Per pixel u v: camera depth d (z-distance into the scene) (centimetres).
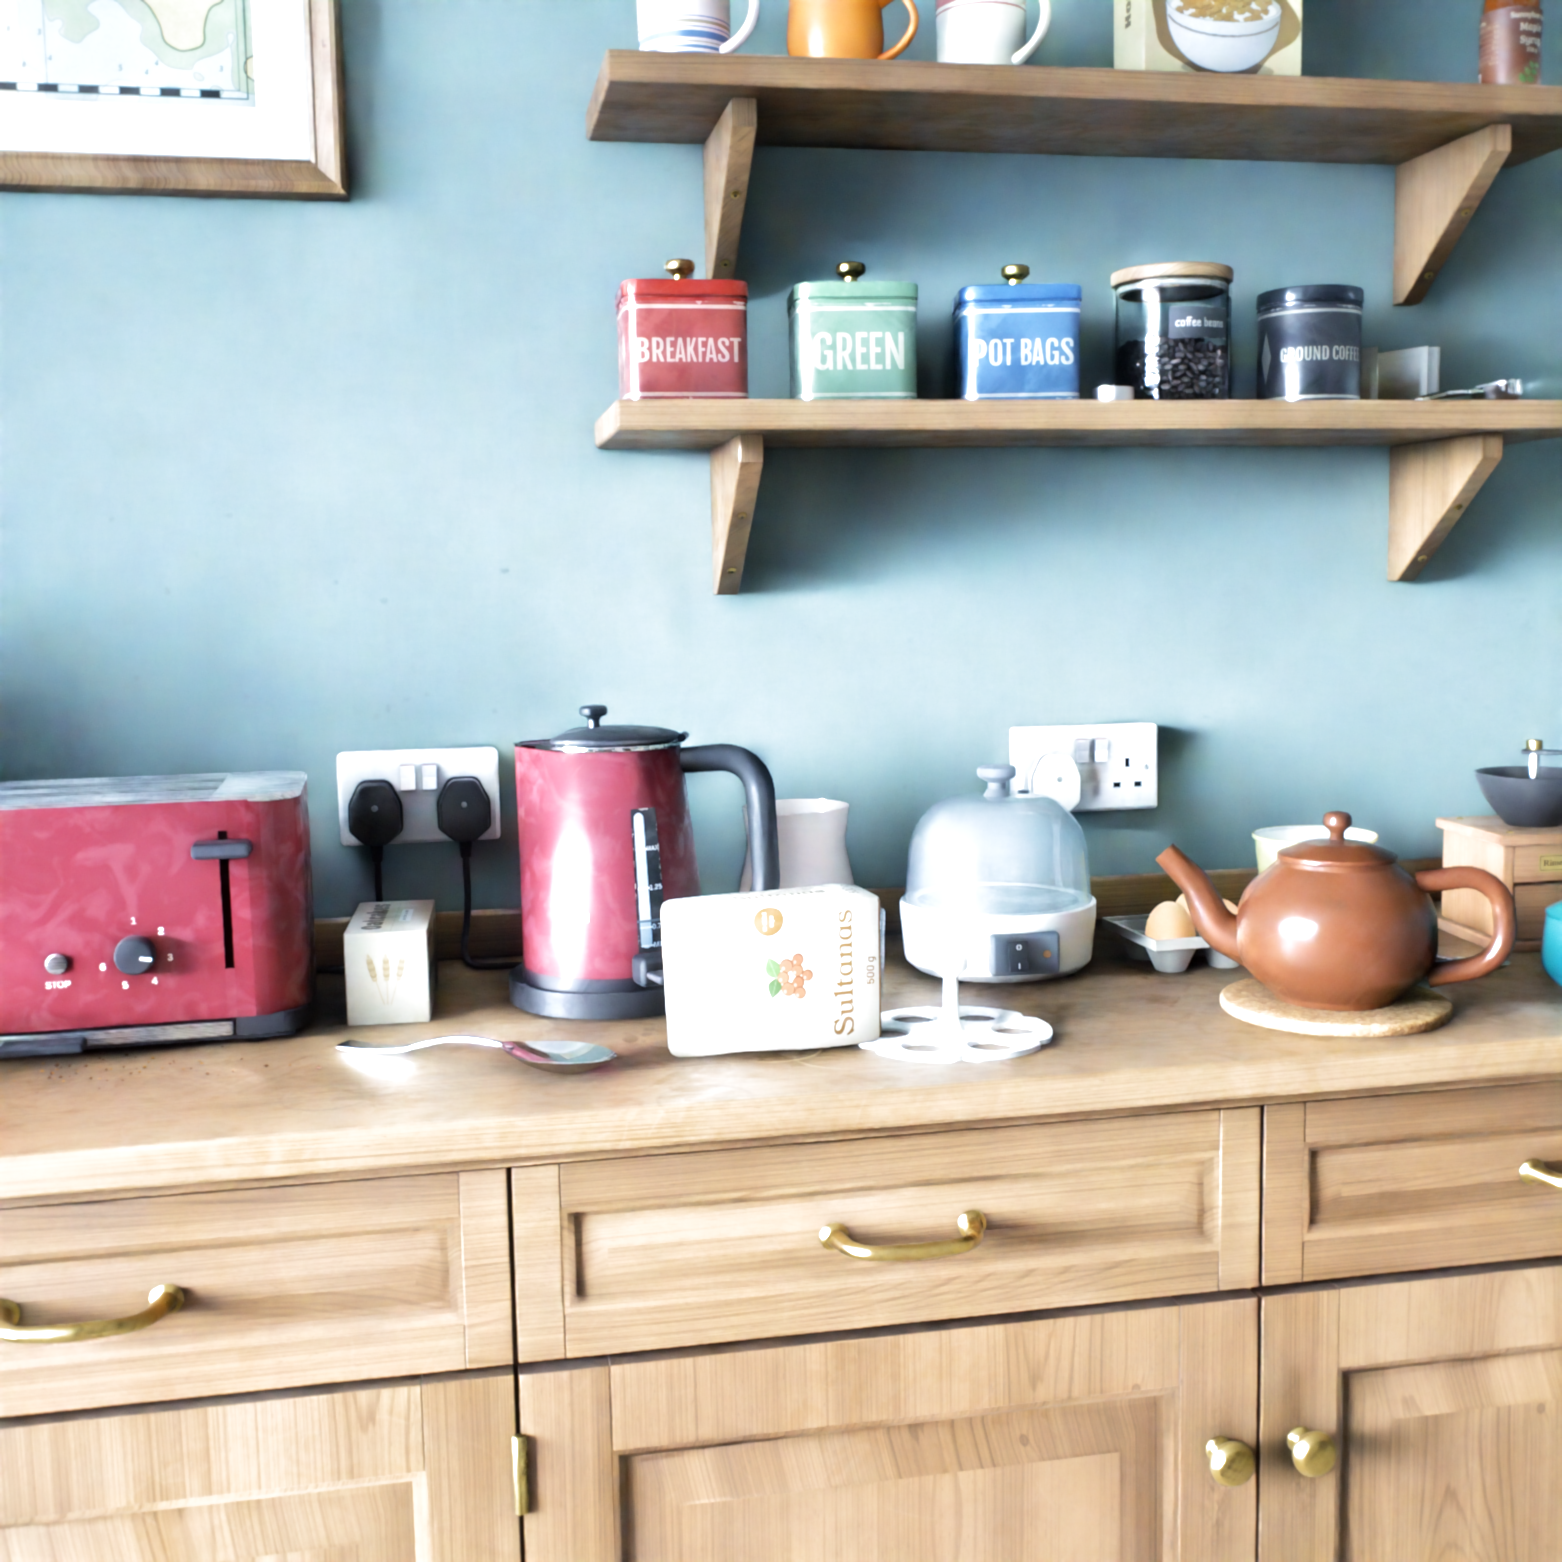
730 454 153.7
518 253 159.9
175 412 155.6
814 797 170.9
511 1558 118.9
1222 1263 127.1
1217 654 177.6
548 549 163.3
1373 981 130.1
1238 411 154.1
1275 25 160.9
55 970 128.6
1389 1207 130.1
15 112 149.5
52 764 156.8
